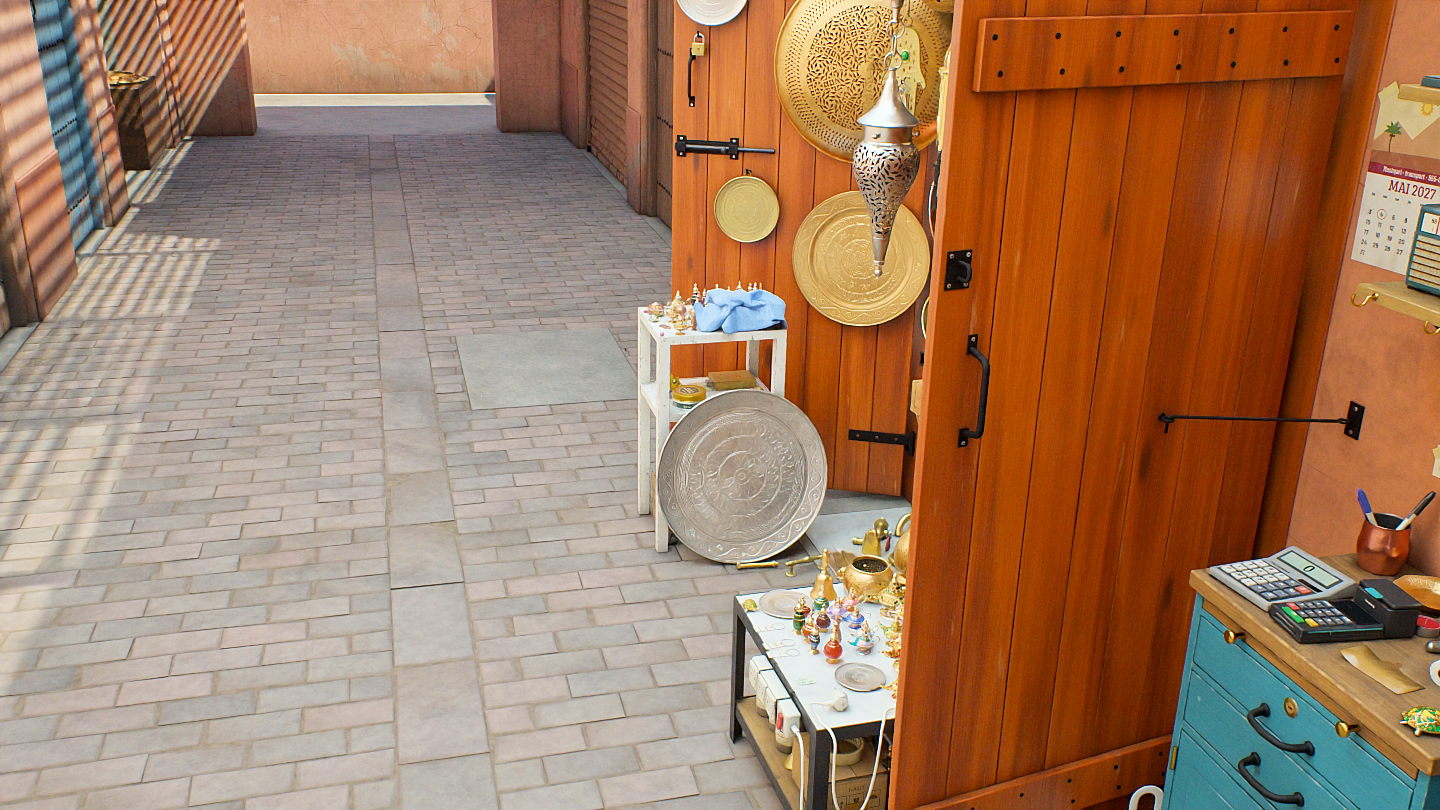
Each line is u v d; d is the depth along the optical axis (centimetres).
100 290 620.7
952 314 195.9
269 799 269.0
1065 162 195.3
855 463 410.6
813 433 370.8
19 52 574.0
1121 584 231.7
